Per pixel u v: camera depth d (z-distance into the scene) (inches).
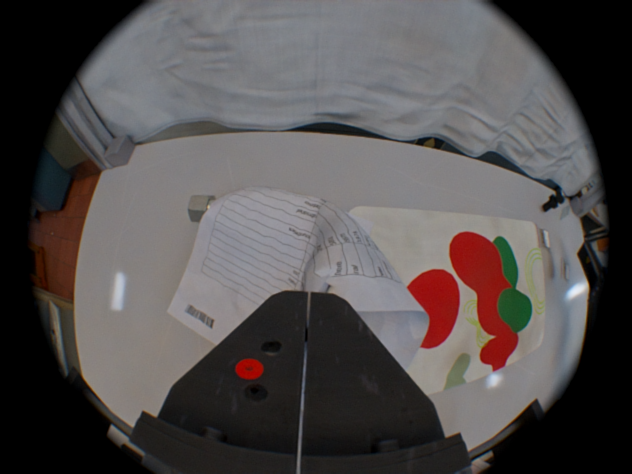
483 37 4.22
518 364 7.13
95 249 8.30
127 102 7.52
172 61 6.59
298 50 6.67
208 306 7.92
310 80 8.32
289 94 8.70
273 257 7.33
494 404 6.46
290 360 2.34
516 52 3.62
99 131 7.55
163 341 7.33
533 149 9.09
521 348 7.36
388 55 6.60
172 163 10.01
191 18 4.23
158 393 6.44
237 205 7.57
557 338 7.26
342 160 10.24
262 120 10.07
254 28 5.29
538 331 7.57
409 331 6.22
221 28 5.06
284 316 3.12
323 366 2.29
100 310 7.30
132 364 6.71
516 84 5.24
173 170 9.87
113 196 9.34
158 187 9.54
